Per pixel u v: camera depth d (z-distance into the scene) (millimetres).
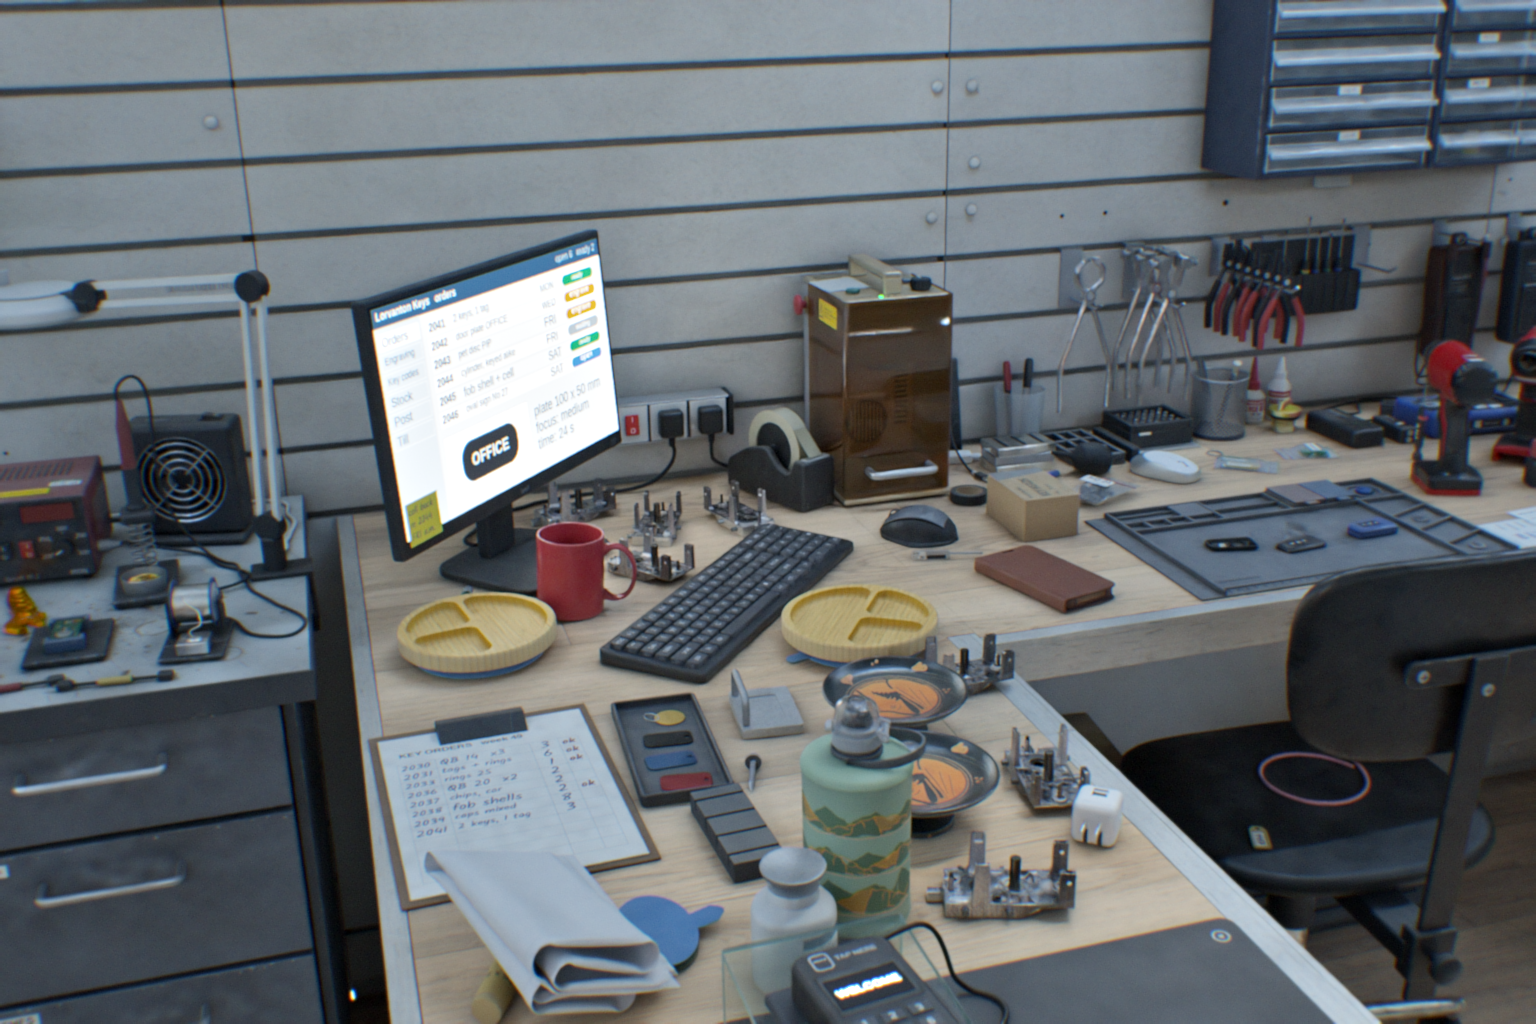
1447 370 2149
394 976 1200
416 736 1560
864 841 1194
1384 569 1605
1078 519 2130
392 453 1730
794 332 2312
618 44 2101
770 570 1919
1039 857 1340
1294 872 1859
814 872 1151
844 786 1178
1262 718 2821
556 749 1529
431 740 1551
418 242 2109
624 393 2265
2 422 2028
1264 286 2493
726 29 2137
